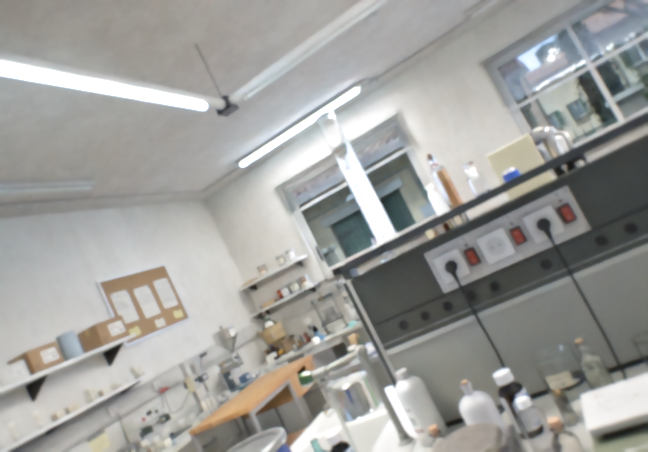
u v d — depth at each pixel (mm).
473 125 5412
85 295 4544
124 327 4410
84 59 2736
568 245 1473
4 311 3879
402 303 1672
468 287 1589
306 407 5182
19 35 2342
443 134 5534
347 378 2329
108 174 4399
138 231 5465
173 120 3989
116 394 4348
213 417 3497
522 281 1528
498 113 5309
